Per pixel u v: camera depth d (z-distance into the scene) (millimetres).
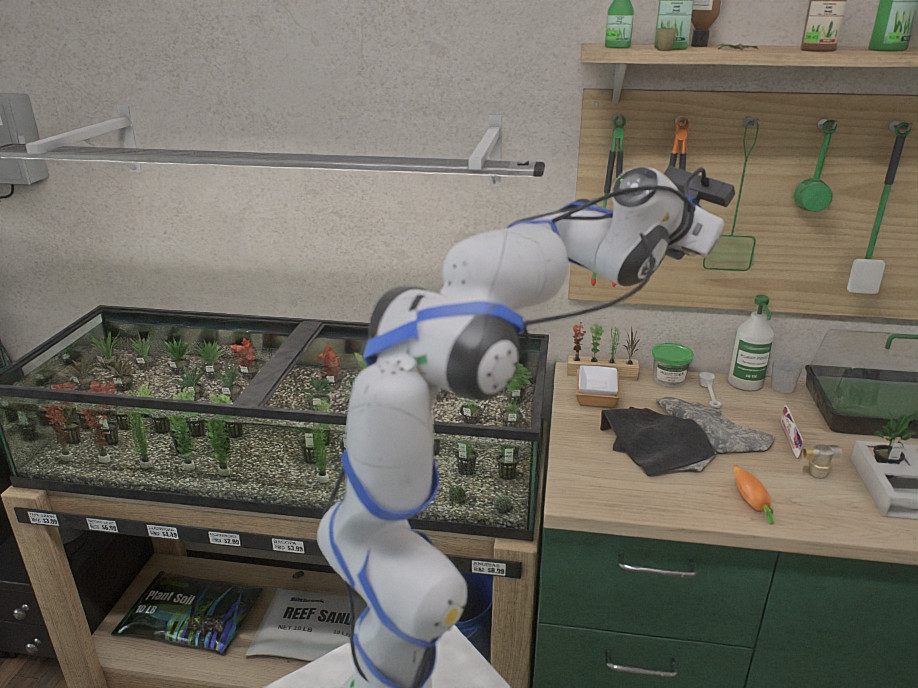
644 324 1788
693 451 1452
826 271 1648
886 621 1328
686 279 1706
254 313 1944
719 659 1431
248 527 1630
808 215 1600
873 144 1517
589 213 1164
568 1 1500
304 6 1583
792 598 1337
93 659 1894
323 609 2033
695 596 1370
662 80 1539
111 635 2026
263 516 1608
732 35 1482
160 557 2302
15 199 1902
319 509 1563
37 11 1677
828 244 1621
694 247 1170
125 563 2192
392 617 927
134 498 1632
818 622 1353
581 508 1331
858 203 1573
